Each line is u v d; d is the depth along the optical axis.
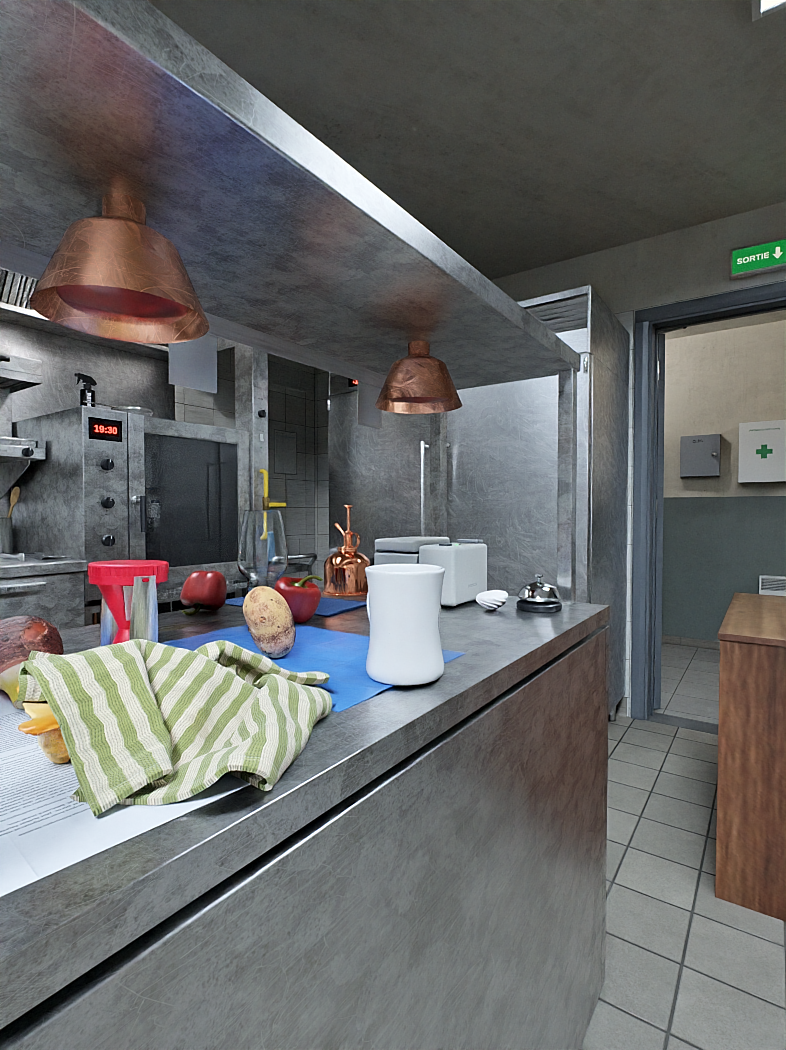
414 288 0.672
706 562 4.209
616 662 2.620
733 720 1.465
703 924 1.399
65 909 0.247
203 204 0.487
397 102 1.819
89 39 0.316
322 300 0.710
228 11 1.484
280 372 3.791
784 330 3.891
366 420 1.063
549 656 0.767
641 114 1.872
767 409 3.961
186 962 0.291
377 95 1.788
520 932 0.692
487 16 1.500
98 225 0.440
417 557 1.048
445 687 0.562
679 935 1.363
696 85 1.742
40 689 0.394
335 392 2.946
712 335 4.152
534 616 0.942
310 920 0.370
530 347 0.914
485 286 0.715
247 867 0.337
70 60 0.330
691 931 1.376
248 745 0.354
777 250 2.379
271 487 3.740
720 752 1.484
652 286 2.715
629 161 2.125
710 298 2.556
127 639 0.546
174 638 0.778
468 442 2.482
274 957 0.343
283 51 1.615
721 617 4.159
